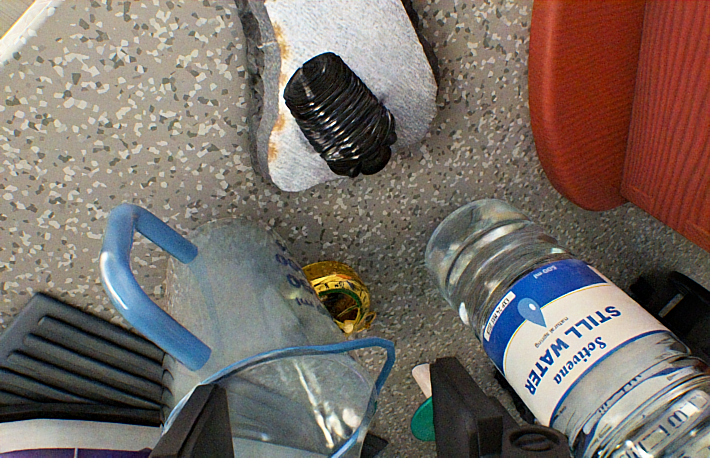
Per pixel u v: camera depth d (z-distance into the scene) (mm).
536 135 260
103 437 234
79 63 173
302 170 199
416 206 261
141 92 185
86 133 186
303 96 179
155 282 230
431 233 275
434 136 242
